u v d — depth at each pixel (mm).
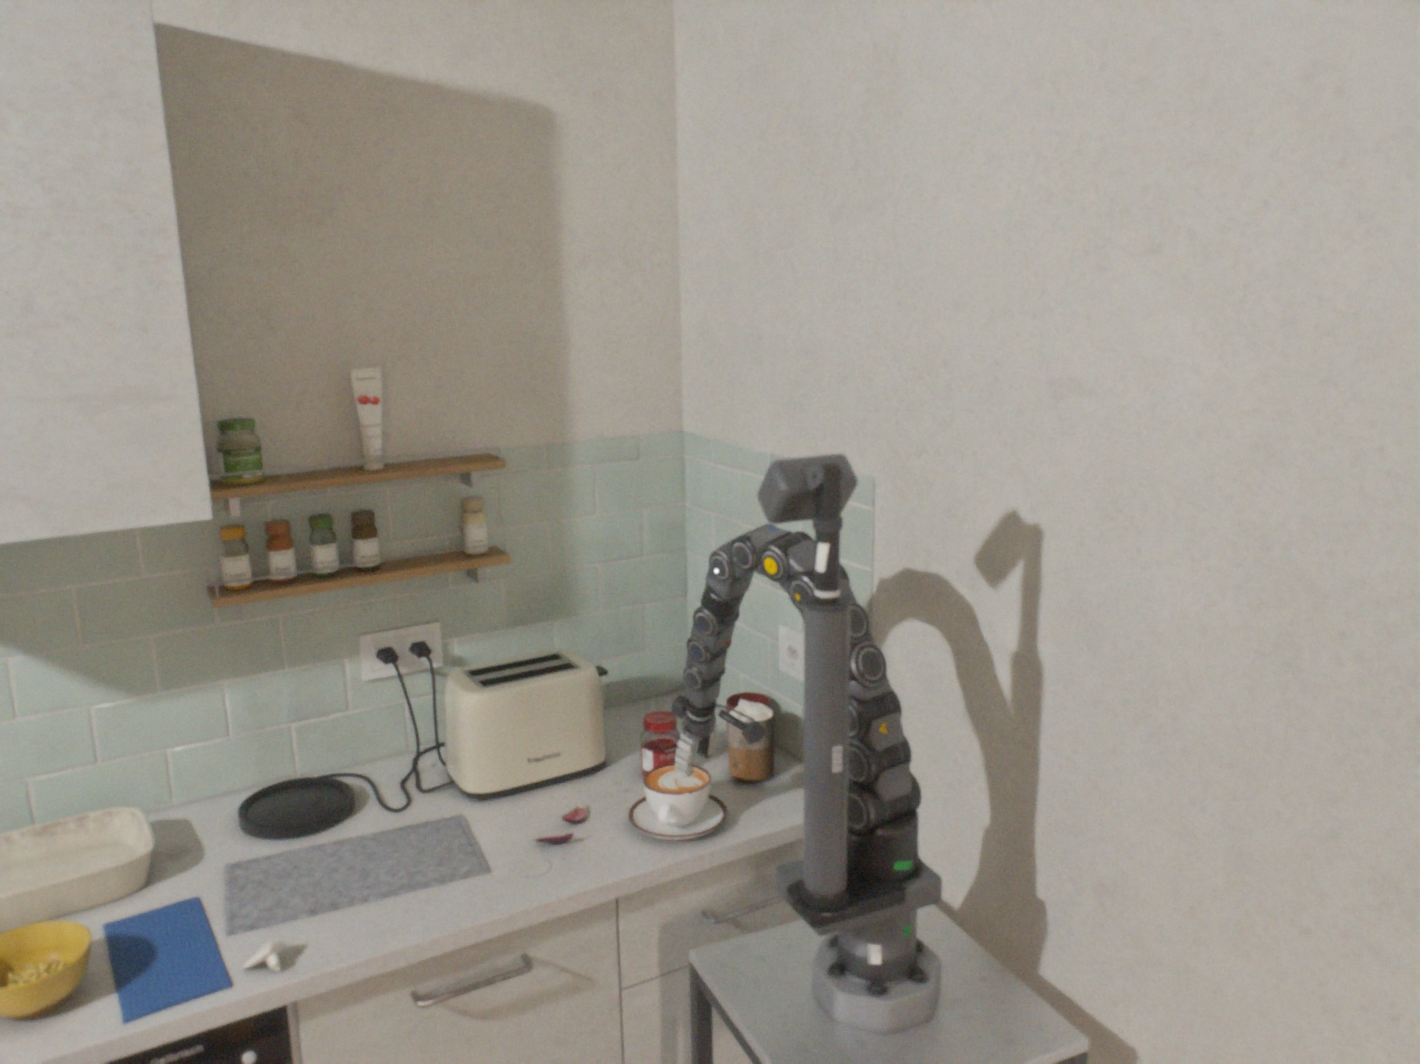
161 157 1426
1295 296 1136
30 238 1372
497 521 2116
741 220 2000
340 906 1595
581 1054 1709
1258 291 1170
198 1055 1415
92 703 1820
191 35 1720
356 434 1957
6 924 1548
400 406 1987
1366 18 1043
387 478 1909
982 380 1533
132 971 1455
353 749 2055
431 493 2040
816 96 1768
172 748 1897
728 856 1757
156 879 1681
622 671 2314
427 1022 1566
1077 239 1363
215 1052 1426
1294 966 1234
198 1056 1416
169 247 1450
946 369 1592
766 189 1920
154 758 1884
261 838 1797
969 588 1609
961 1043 1380
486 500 2096
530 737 1921
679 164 2163
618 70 2075
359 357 1935
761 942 1591
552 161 2043
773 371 1973
